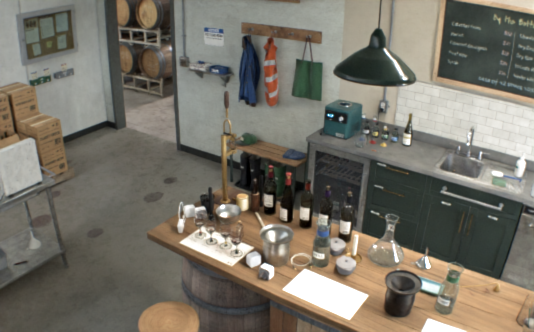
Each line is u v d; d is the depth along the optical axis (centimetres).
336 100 425.0
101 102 666.2
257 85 497.2
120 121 674.5
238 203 280.7
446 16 357.0
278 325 249.5
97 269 380.3
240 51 495.0
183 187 517.4
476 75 360.7
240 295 248.3
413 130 412.4
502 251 343.4
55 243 377.5
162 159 583.4
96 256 396.8
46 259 356.5
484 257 355.5
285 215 267.7
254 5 462.9
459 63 365.7
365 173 394.0
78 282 363.1
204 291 252.4
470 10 343.3
